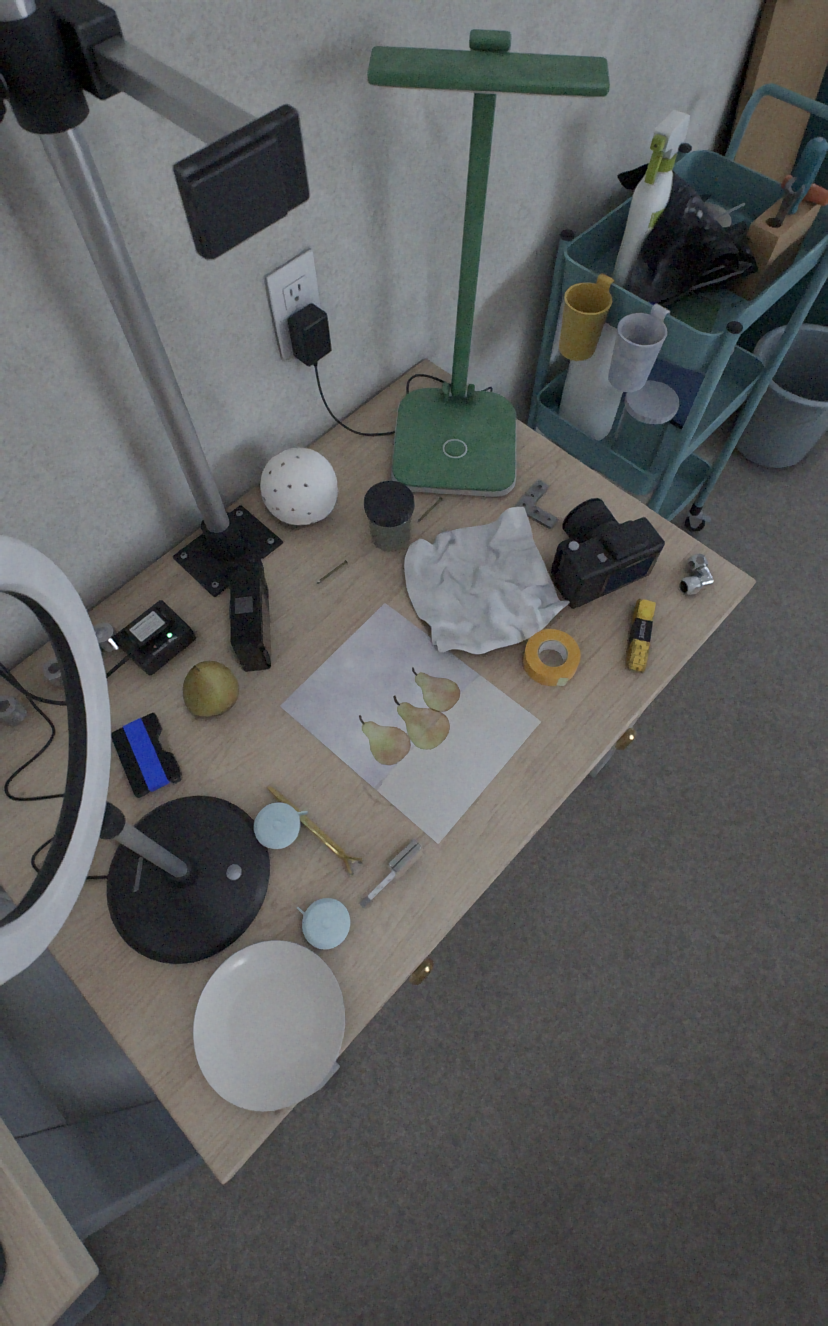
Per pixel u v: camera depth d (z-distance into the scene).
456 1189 1.267
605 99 1.077
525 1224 1.244
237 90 0.664
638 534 0.883
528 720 0.869
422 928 0.765
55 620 0.491
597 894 1.487
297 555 0.981
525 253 1.177
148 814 0.811
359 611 0.940
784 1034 1.369
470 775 0.839
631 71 1.081
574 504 1.014
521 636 0.902
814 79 1.465
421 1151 1.293
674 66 1.155
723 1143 1.293
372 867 0.794
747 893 1.484
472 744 0.856
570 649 0.886
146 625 0.893
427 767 0.844
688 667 1.716
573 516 0.936
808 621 1.768
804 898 1.478
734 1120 1.308
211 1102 0.696
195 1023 0.712
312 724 0.870
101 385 0.753
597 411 1.403
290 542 0.991
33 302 0.649
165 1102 0.697
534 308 1.309
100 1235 1.244
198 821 0.801
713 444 2.026
